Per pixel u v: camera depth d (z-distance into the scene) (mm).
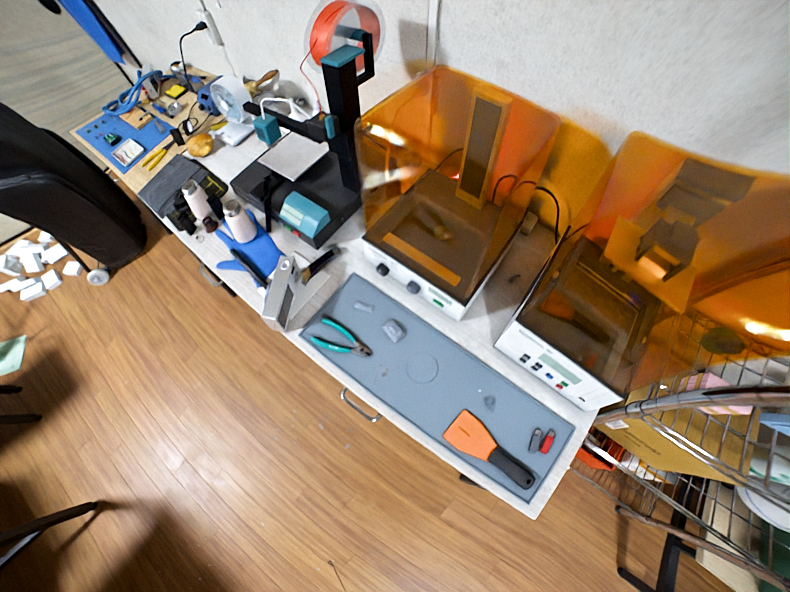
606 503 1129
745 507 920
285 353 1454
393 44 629
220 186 871
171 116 1033
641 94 416
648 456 718
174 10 986
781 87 358
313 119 560
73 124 1756
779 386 333
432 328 688
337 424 1332
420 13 531
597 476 1175
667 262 359
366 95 817
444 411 627
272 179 782
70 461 1272
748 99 371
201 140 888
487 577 1058
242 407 1367
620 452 954
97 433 1318
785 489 673
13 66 1542
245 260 759
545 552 1077
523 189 451
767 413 503
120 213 1489
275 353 1456
